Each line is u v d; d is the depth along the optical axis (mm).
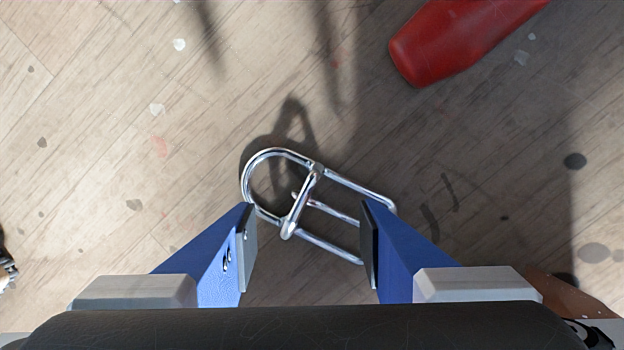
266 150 193
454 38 152
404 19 179
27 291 230
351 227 197
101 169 212
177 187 207
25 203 222
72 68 205
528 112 178
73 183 215
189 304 76
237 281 130
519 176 182
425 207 190
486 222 187
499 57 176
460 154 184
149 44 198
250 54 191
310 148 194
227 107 197
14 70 210
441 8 153
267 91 193
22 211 223
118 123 206
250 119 196
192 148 203
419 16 159
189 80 197
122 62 201
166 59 198
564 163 178
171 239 212
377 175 191
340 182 190
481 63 177
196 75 197
